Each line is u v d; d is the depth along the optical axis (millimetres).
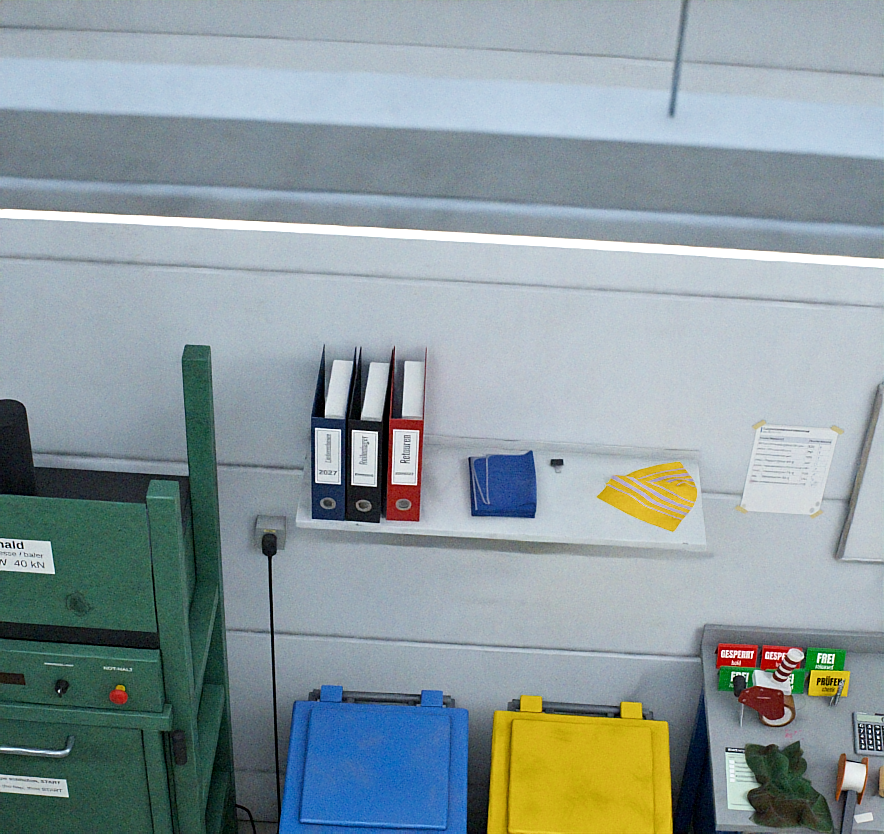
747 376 4398
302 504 4378
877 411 4423
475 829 5573
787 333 4310
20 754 4234
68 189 1196
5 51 3911
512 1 3789
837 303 4249
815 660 4898
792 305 4261
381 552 4827
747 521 4702
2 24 3868
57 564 3950
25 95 1174
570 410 4490
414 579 4886
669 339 4338
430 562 4843
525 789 4604
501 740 4758
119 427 4589
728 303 4263
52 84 1187
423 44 3866
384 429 4239
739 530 4723
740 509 4673
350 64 3902
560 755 4699
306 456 4520
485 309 4305
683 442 4540
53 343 4425
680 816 5377
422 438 4180
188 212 1203
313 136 1167
